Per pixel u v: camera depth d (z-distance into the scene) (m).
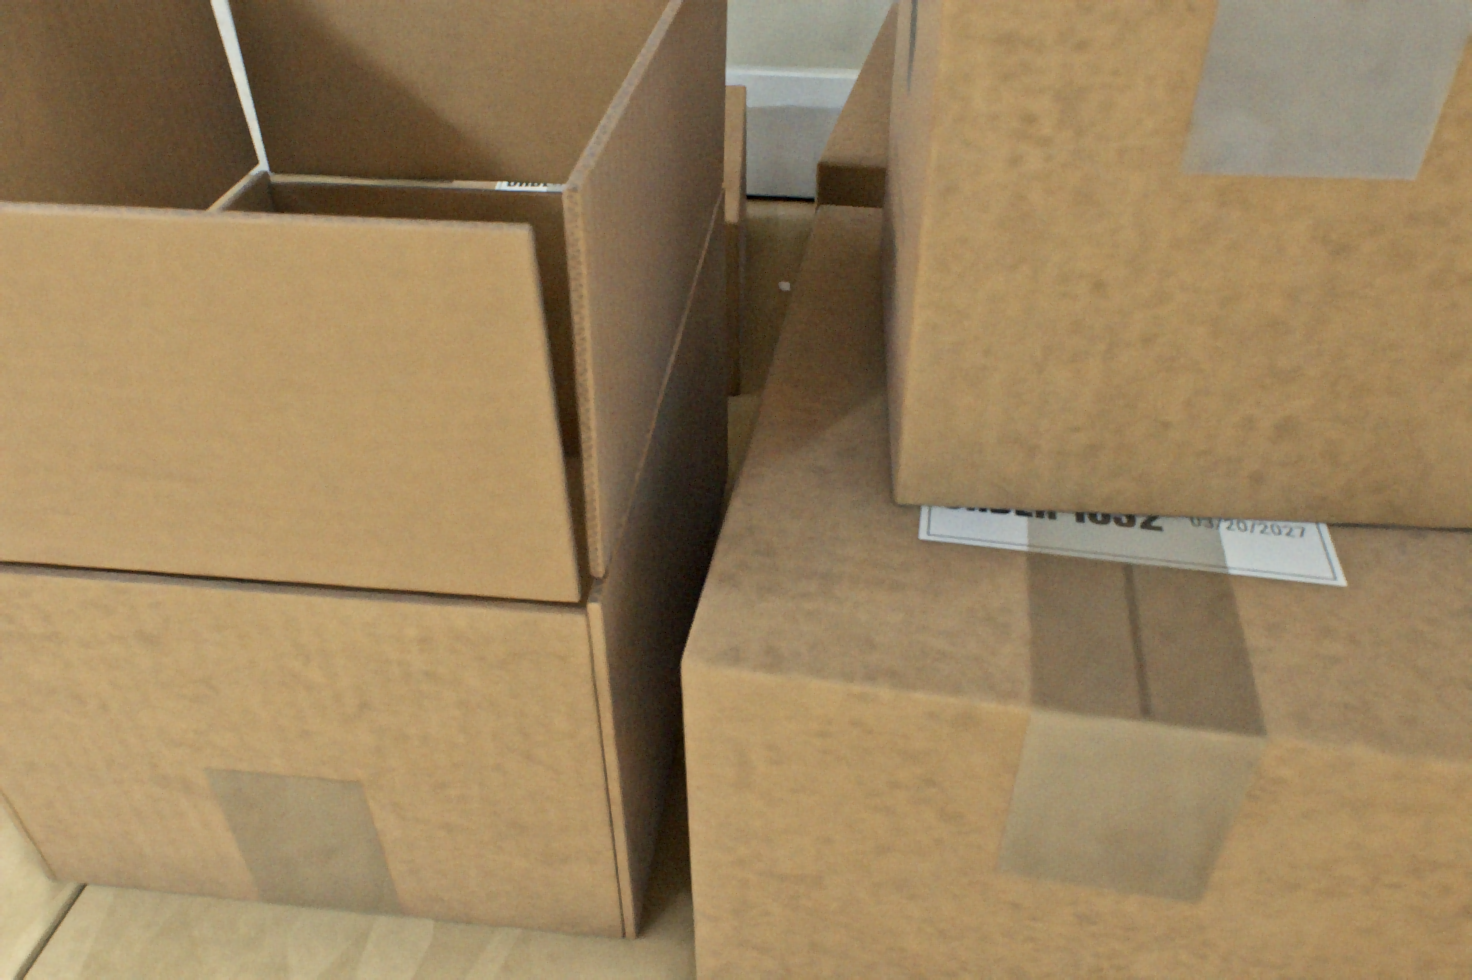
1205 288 0.257
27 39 0.355
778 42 0.770
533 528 0.266
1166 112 0.234
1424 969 0.276
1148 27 0.224
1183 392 0.273
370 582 0.284
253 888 0.378
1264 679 0.253
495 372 0.239
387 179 0.865
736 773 0.279
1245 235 0.248
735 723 0.268
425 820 0.343
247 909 0.381
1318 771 0.243
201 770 0.341
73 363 0.250
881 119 0.528
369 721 0.318
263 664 0.308
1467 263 0.248
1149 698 0.248
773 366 0.359
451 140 0.477
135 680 0.318
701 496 0.465
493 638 0.291
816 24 0.759
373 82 0.466
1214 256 0.252
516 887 0.360
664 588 0.381
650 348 0.320
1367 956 0.277
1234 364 0.268
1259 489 0.289
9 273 0.237
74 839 0.372
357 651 0.300
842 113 0.535
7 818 0.411
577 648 0.290
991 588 0.277
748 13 0.761
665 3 0.436
